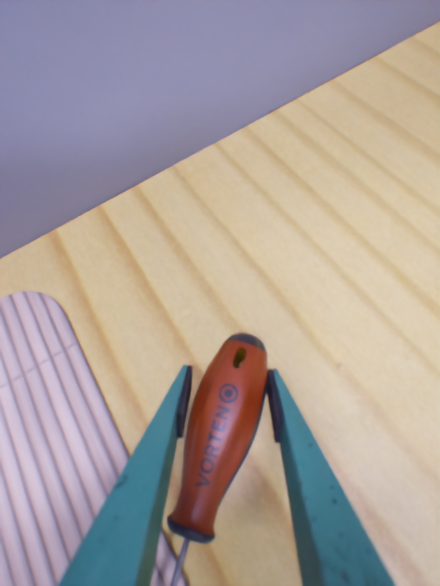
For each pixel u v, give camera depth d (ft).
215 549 0.451
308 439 0.362
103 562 0.238
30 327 0.602
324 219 0.647
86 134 0.590
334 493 0.299
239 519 0.462
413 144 0.701
